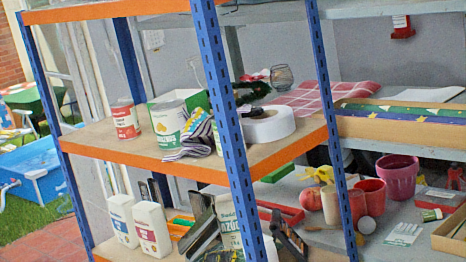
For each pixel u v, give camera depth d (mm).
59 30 3429
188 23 2046
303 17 1694
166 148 1723
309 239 1988
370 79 4697
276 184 2460
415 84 4435
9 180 5866
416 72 4396
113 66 3473
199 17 1357
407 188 2086
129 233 2136
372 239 1907
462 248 1708
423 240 1841
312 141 1632
